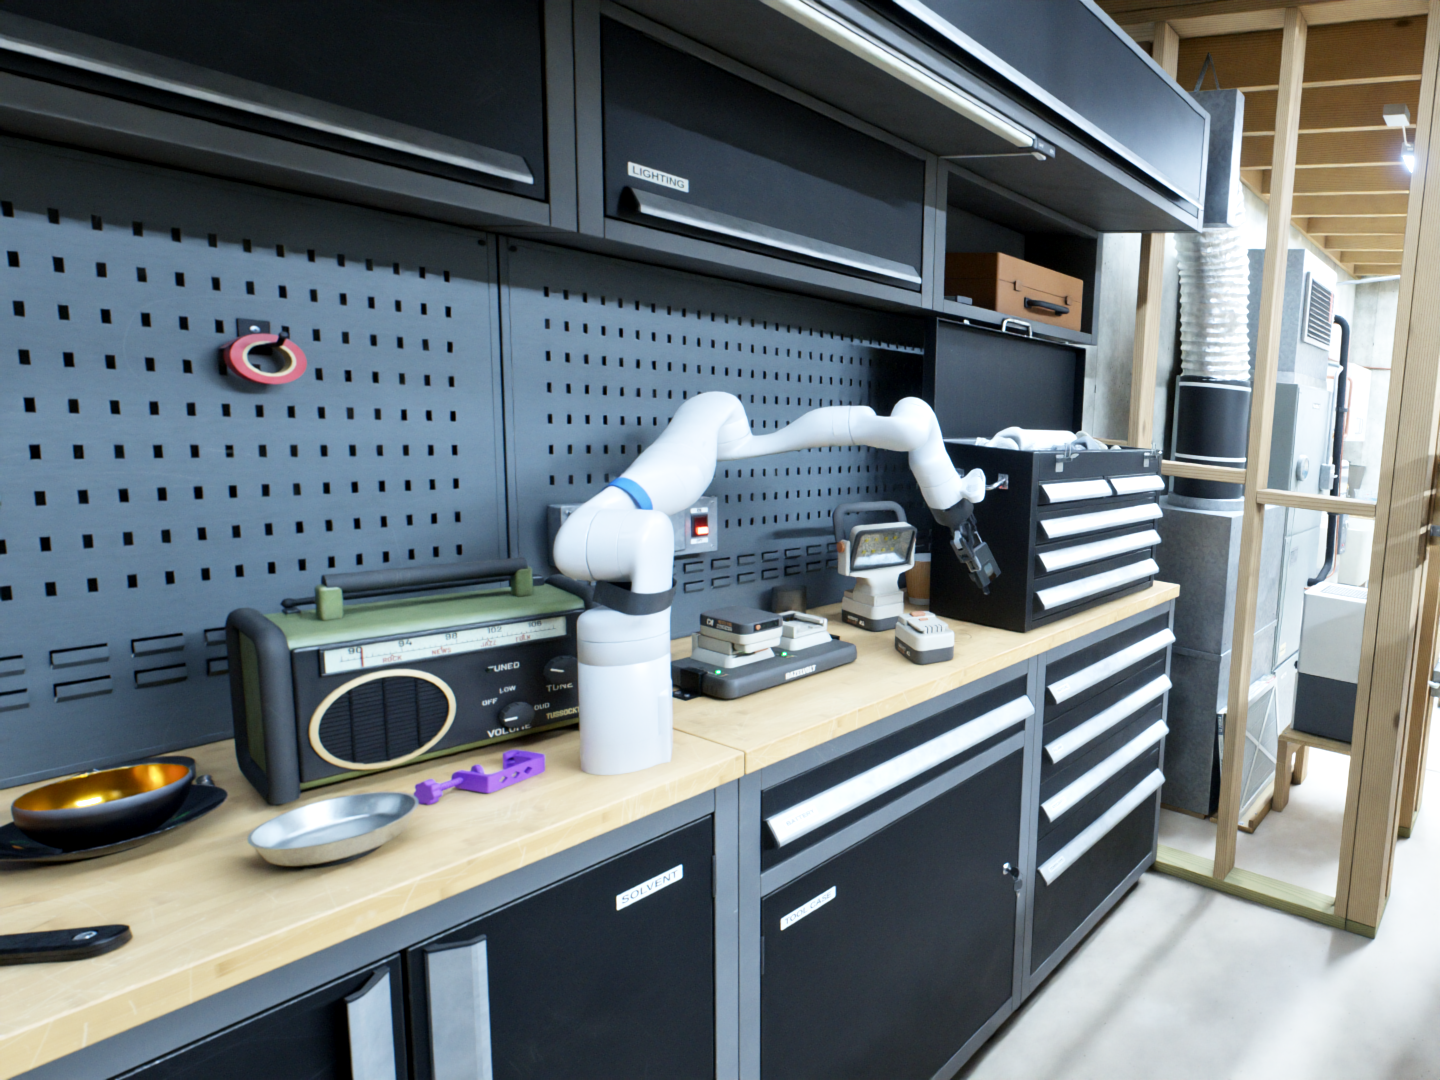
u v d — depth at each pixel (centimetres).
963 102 130.3
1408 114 279.4
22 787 83.0
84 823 71.3
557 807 88.1
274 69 81.4
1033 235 233.9
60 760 85.2
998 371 194.6
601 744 95.3
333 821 79.5
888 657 146.6
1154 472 215.9
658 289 136.0
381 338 104.6
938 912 148.3
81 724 86.2
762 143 130.8
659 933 98.4
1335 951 215.3
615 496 100.8
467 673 94.7
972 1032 163.1
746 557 156.7
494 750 99.5
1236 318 268.5
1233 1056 176.9
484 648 95.5
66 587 84.3
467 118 95.9
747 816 107.9
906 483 194.7
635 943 95.7
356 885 72.6
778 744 109.7
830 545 175.1
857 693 128.2
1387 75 254.5
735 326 149.5
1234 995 195.6
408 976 75.8
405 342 106.9
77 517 84.4
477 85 96.4
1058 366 217.8
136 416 87.1
